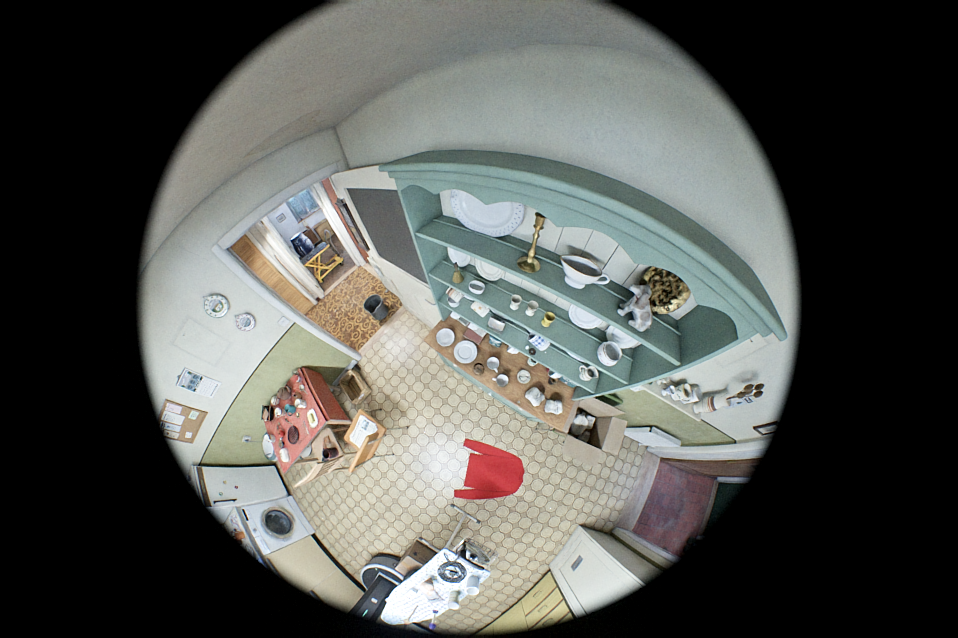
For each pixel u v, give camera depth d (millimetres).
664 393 521
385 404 1772
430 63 256
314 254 2766
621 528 592
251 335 804
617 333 611
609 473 1080
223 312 554
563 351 923
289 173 656
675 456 749
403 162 423
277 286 1977
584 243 498
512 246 622
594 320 656
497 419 1653
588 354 632
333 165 876
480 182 354
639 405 876
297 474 1057
